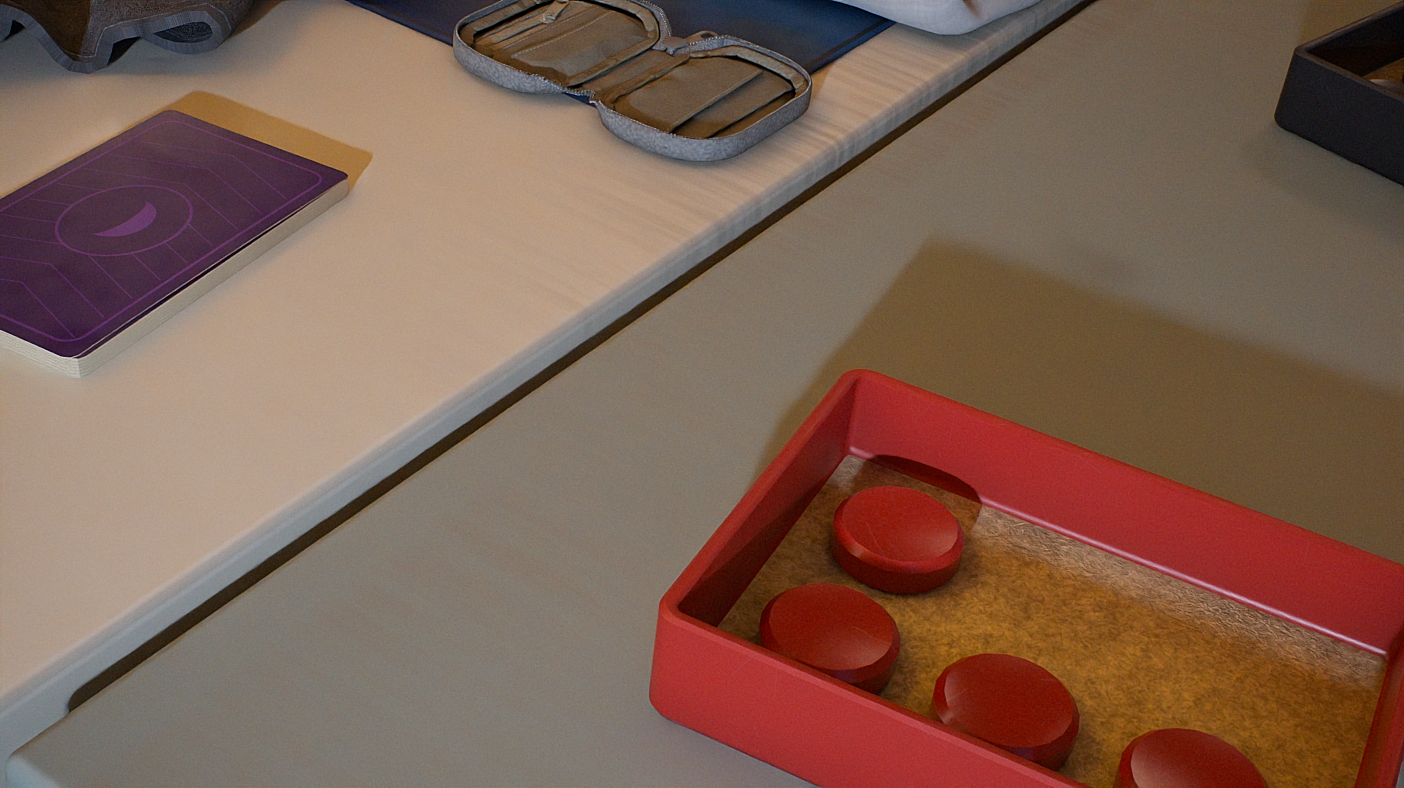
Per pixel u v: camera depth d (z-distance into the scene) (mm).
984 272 571
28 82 605
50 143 575
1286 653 434
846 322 540
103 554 428
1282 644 437
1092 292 568
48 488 445
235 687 399
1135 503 448
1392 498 498
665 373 510
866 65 682
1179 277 581
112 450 459
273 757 384
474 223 563
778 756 392
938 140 639
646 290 554
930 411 463
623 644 422
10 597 414
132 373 485
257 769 381
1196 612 443
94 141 579
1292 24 755
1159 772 387
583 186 588
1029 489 460
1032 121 659
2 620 408
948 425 462
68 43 620
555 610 429
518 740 395
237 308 514
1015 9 722
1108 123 664
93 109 596
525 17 669
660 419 492
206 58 632
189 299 512
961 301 556
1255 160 652
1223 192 630
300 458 464
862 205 597
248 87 618
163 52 632
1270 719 416
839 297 551
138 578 423
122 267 512
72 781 373
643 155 609
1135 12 748
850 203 597
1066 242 591
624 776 390
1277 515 487
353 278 532
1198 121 673
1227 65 715
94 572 423
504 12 668
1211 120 674
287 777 380
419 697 402
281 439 469
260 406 479
